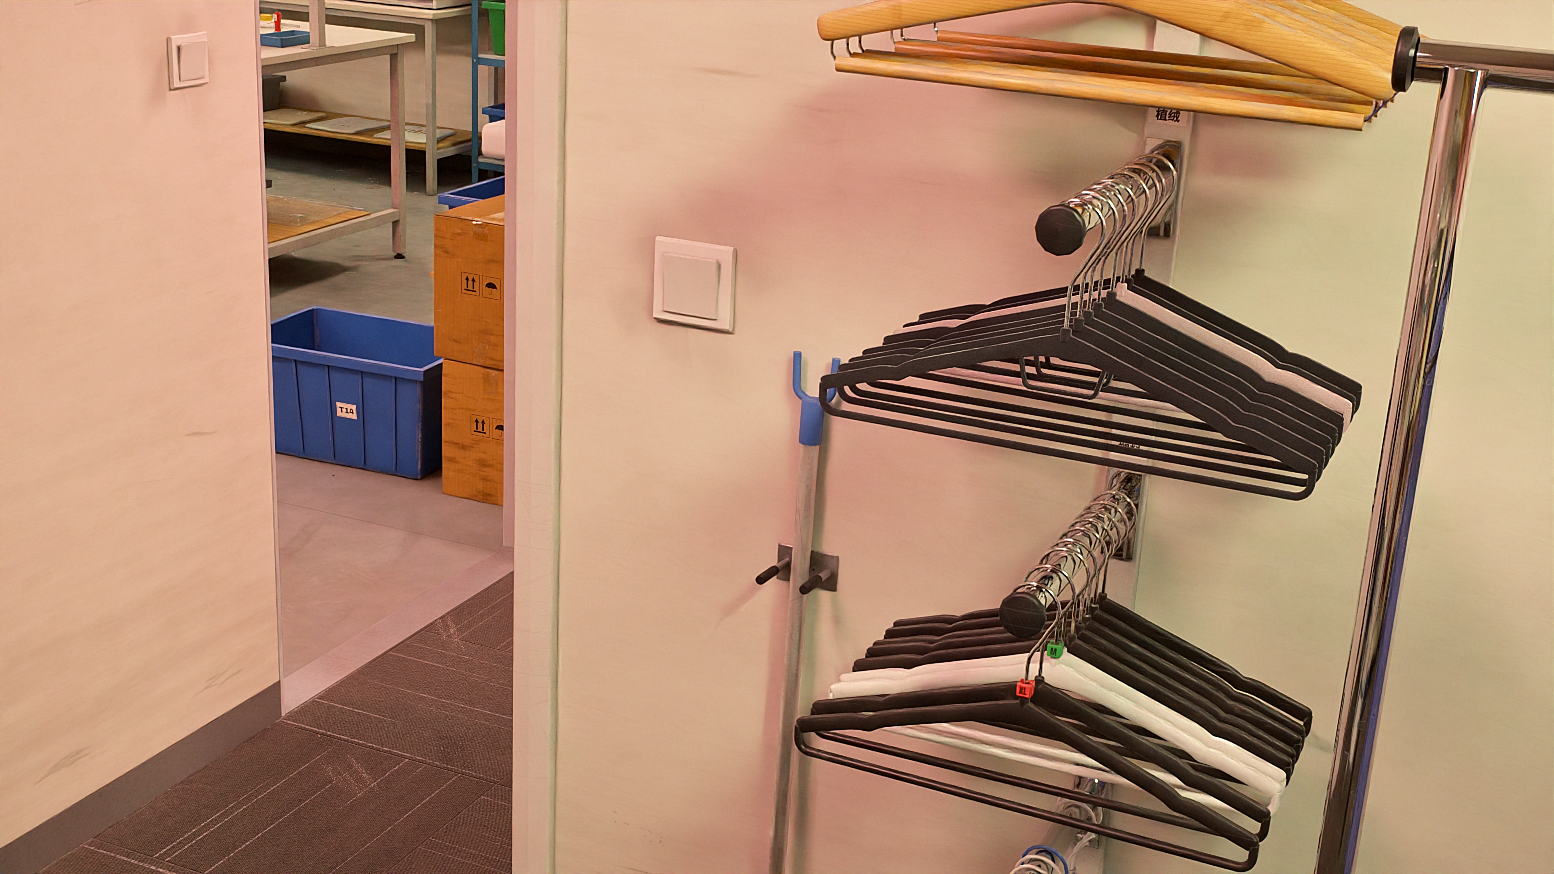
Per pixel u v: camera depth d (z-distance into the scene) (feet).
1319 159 5.424
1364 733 3.894
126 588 10.823
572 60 6.316
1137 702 5.414
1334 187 5.429
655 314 6.419
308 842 10.969
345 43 22.359
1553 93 3.460
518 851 7.297
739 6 6.021
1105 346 4.953
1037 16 5.642
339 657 13.271
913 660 5.779
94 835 10.926
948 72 4.762
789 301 6.233
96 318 10.229
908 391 5.425
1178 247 5.659
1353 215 5.428
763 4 5.986
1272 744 5.459
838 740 5.582
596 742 7.057
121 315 10.399
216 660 11.686
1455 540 5.563
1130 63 5.096
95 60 9.893
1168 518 5.905
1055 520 6.062
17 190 9.563
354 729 12.287
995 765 6.395
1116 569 5.973
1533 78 3.453
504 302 14.698
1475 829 5.777
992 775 5.410
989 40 5.497
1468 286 5.354
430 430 16.620
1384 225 5.401
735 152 6.166
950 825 6.531
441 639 13.629
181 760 11.530
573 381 6.662
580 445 6.723
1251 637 5.901
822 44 5.942
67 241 9.936
